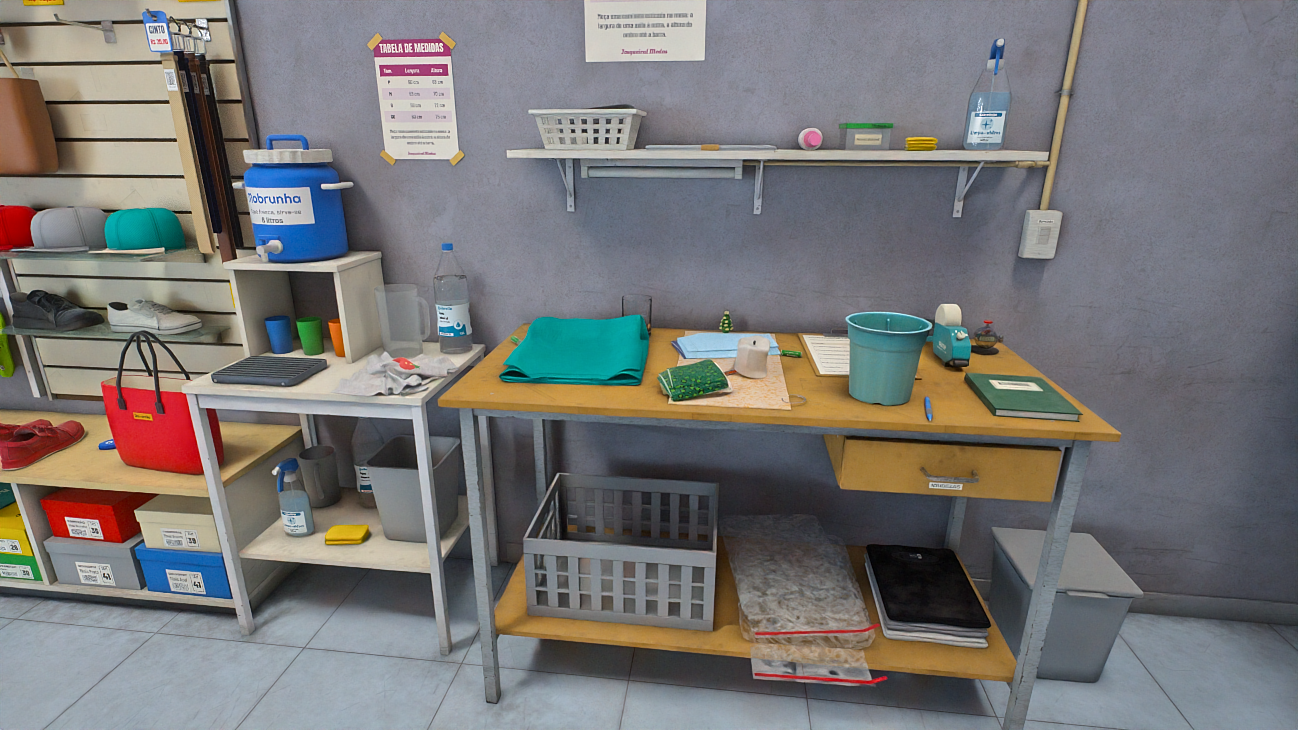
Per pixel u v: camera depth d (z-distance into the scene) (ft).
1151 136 5.216
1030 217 5.411
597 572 5.249
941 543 6.546
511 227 6.094
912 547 5.977
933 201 5.568
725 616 5.458
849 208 5.670
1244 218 5.314
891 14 5.179
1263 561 6.188
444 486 6.097
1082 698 5.491
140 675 5.713
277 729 5.193
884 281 5.824
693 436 6.522
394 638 6.139
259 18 5.793
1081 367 5.842
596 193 5.900
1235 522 6.105
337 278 5.672
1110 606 5.340
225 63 5.927
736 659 5.897
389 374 5.314
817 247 5.805
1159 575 6.362
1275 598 6.287
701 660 5.885
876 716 5.318
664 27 5.406
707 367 4.674
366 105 5.912
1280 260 5.376
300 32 5.786
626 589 5.737
